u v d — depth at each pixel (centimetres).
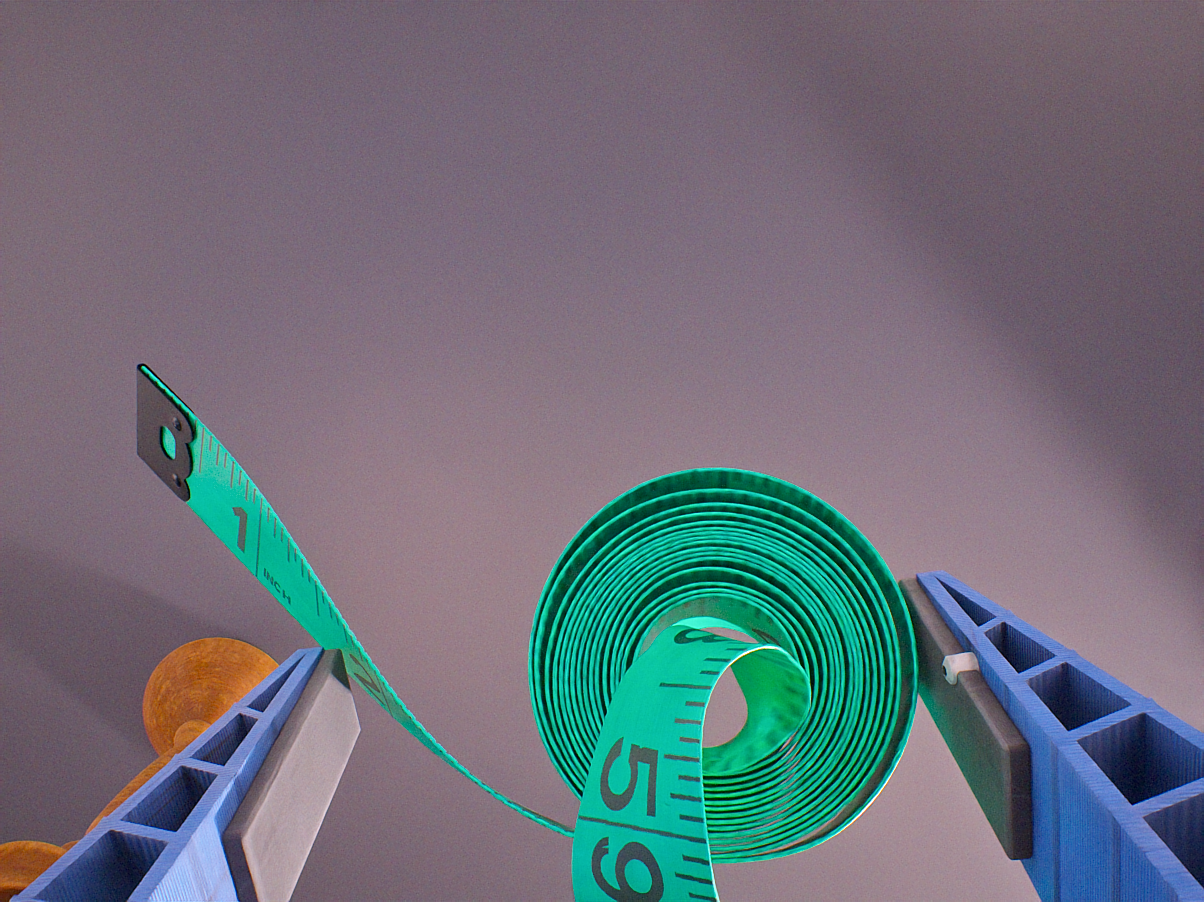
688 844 8.6
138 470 38.0
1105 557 38.4
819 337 37.5
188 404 37.7
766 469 38.0
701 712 8.7
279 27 36.1
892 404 37.7
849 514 38.2
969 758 9.1
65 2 36.0
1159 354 37.5
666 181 36.8
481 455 37.9
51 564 38.4
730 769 9.6
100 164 36.7
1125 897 6.5
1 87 36.4
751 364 37.6
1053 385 37.7
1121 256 37.1
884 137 36.6
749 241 37.0
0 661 38.9
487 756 39.3
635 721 9.5
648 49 36.3
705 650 9.5
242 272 37.2
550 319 37.4
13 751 39.3
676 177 36.8
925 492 38.1
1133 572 38.5
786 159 36.7
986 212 36.9
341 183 36.8
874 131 36.6
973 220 37.0
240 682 38.0
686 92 36.4
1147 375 37.6
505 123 36.5
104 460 38.0
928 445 37.9
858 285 37.2
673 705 9.1
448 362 37.5
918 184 36.8
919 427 37.8
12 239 37.0
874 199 36.9
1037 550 38.4
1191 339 37.5
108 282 37.2
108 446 37.9
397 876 39.9
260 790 8.9
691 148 36.7
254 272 37.2
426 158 36.7
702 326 37.4
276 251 37.1
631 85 36.4
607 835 9.3
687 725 8.8
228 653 38.3
